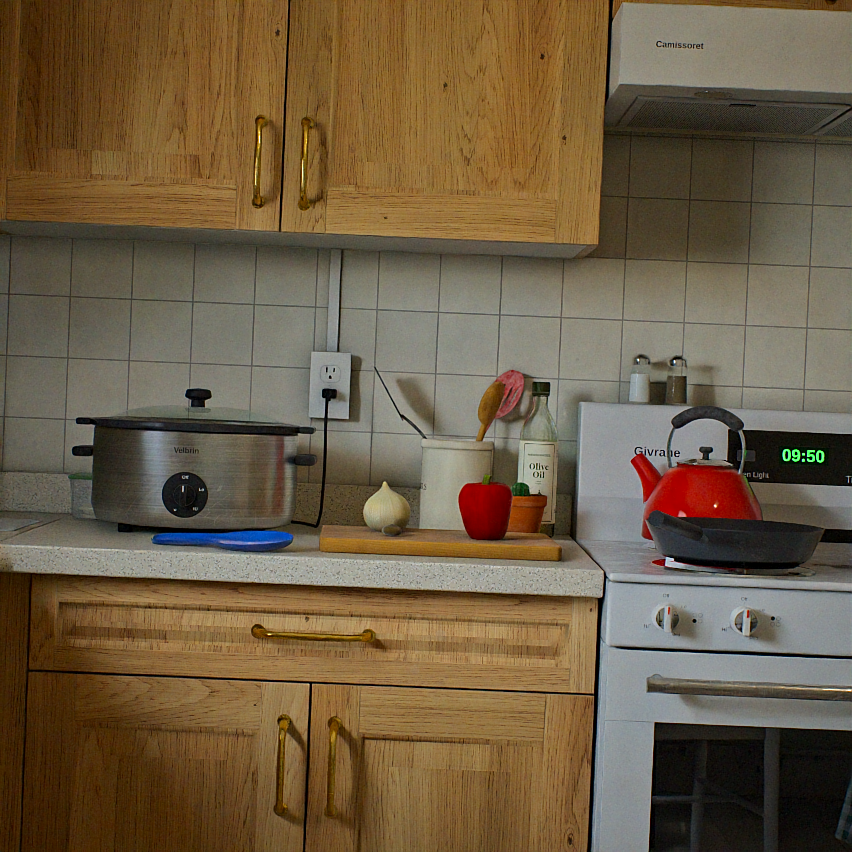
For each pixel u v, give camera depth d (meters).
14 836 2.716
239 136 2.971
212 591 2.709
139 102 2.971
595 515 3.211
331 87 2.969
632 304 3.291
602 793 2.639
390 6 2.967
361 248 3.260
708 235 3.288
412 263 3.291
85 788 2.723
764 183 3.286
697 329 3.291
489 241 2.993
